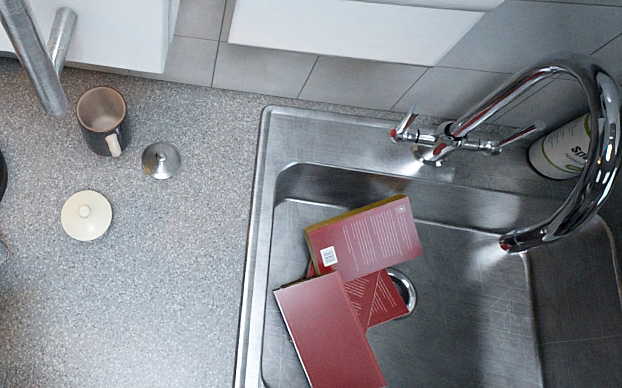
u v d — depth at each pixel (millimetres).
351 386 881
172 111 952
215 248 858
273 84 916
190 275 845
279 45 599
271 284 989
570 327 883
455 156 895
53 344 817
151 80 977
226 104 952
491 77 796
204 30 808
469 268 987
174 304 830
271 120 934
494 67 774
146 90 970
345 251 925
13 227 887
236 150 919
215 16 771
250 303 822
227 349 803
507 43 723
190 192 895
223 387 785
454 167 888
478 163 889
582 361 855
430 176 885
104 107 914
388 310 948
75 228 807
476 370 928
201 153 920
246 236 863
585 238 880
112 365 802
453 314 960
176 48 867
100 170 917
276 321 966
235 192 891
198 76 937
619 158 527
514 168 884
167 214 882
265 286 831
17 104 972
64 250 868
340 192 985
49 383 798
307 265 999
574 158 811
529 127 773
